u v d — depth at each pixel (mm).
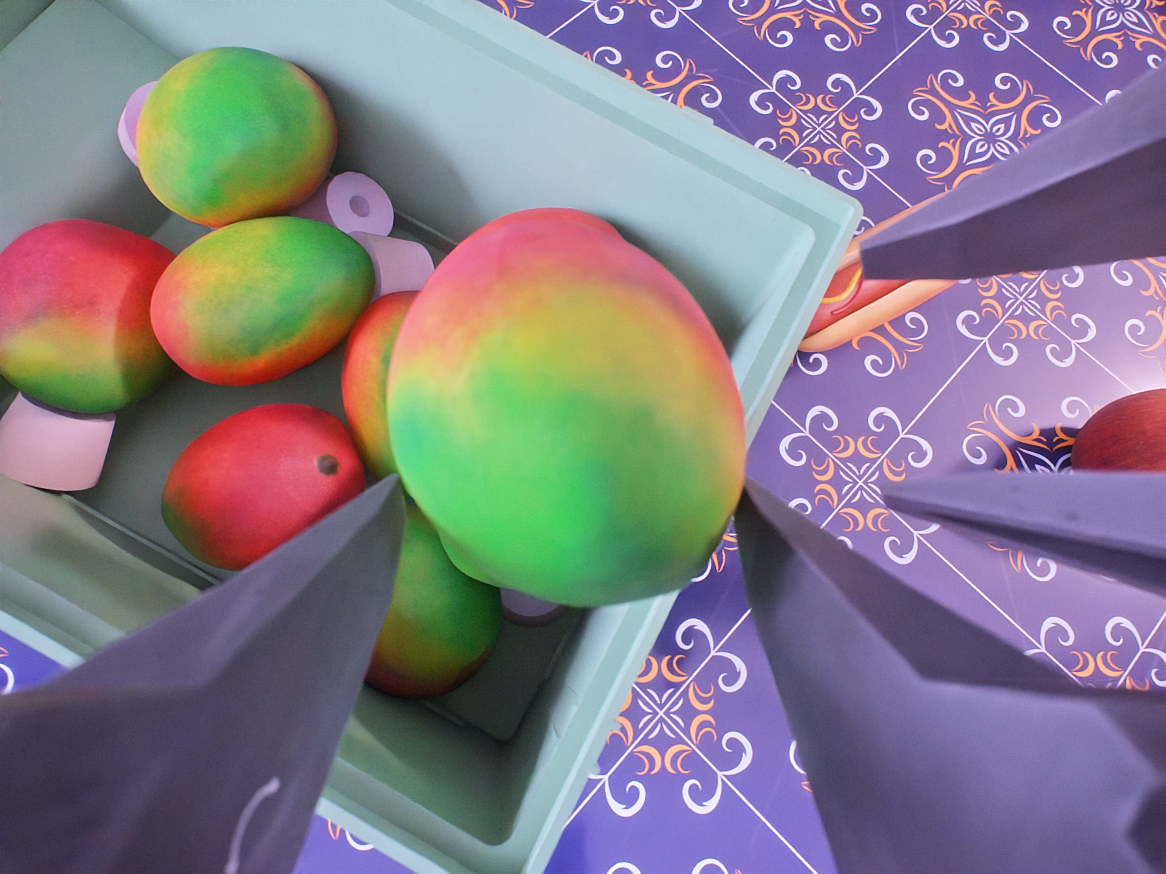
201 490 244
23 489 269
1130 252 120
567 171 255
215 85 248
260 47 285
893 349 380
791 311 209
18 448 279
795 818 309
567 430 87
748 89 419
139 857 63
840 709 90
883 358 378
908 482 100
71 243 280
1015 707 60
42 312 265
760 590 113
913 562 347
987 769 64
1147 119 98
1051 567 354
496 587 263
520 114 240
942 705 69
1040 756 57
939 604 86
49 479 285
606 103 223
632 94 215
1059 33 457
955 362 381
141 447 323
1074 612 349
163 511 266
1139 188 105
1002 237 113
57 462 285
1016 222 110
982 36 449
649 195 243
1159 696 58
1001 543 106
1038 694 58
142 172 275
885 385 373
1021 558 354
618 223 267
